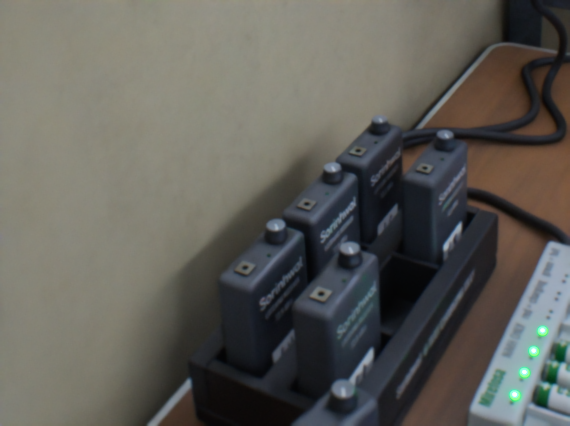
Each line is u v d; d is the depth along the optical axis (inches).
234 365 20.76
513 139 31.64
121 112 19.46
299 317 19.04
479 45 38.64
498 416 19.97
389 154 24.79
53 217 18.19
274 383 20.16
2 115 16.63
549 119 33.19
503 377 20.93
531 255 26.42
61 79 17.77
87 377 19.89
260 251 20.68
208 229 23.06
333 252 22.74
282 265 20.56
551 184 29.54
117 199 19.81
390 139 24.79
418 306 22.12
